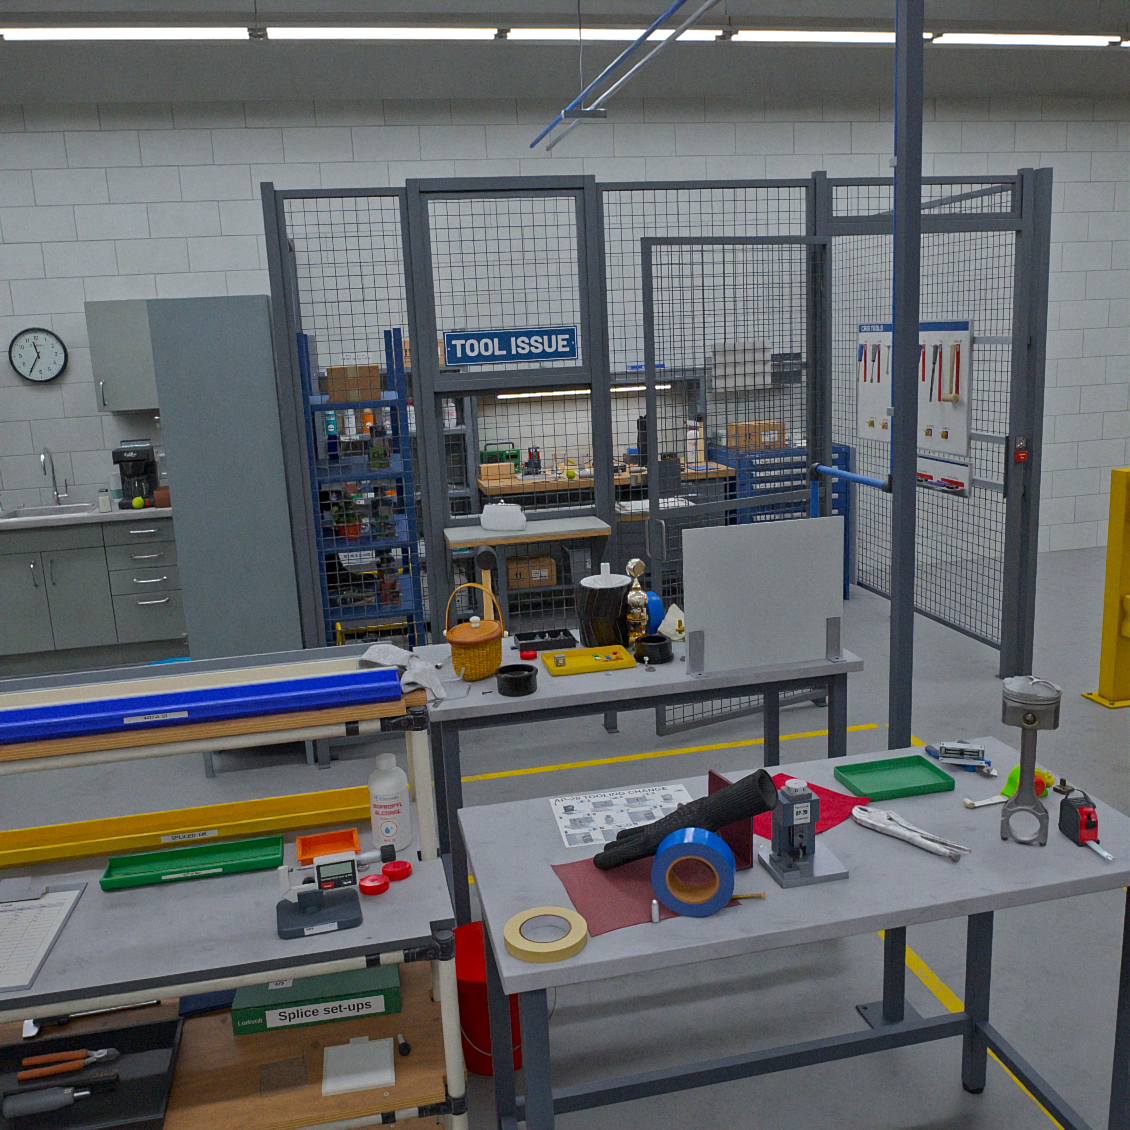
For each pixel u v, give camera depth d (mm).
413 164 6526
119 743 1734
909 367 2398
